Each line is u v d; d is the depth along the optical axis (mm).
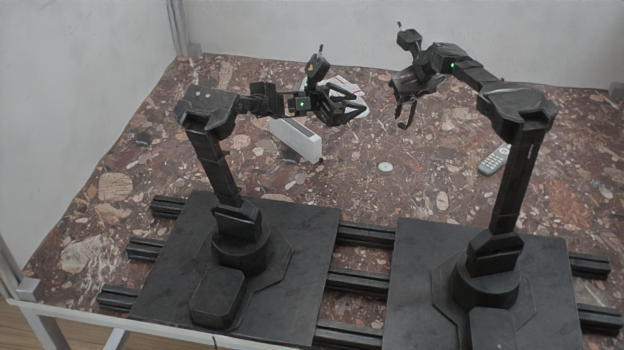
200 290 1133
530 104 912
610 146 1599
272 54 1960
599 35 1690
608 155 1571
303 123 1698
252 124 1698
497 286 1096
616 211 1415
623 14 1639
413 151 1595
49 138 1347
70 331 2006
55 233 1388
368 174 1528
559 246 1274
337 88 1315
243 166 1559
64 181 1429
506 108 898
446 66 1107
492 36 1762
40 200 1340
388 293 1187
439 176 1518
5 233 1236
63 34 1351
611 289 1243
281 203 1386
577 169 1531
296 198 1465
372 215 1417
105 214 1432
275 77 1884
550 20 1693
